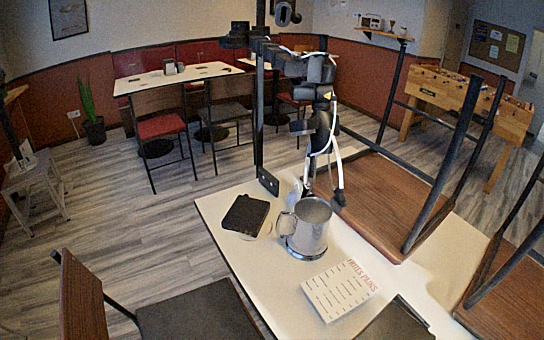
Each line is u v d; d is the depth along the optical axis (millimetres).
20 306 802
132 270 1227
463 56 3323
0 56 1410
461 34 2935
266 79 3204
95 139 2397
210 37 2910
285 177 842
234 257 561
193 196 1832
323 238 541
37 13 1592
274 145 2542
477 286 394
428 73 2151
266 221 667
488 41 2877
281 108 3454
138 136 1560
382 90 3022
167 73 2080
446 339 352
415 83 2323
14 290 867
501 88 488
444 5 2310
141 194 1809
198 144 2516
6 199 1036
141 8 2309
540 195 1819
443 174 385
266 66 2432
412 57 2478
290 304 461
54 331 775
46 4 1611
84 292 415
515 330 287
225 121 1944
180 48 2736
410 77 2353
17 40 1572
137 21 2364
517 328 289
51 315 844
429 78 2160
